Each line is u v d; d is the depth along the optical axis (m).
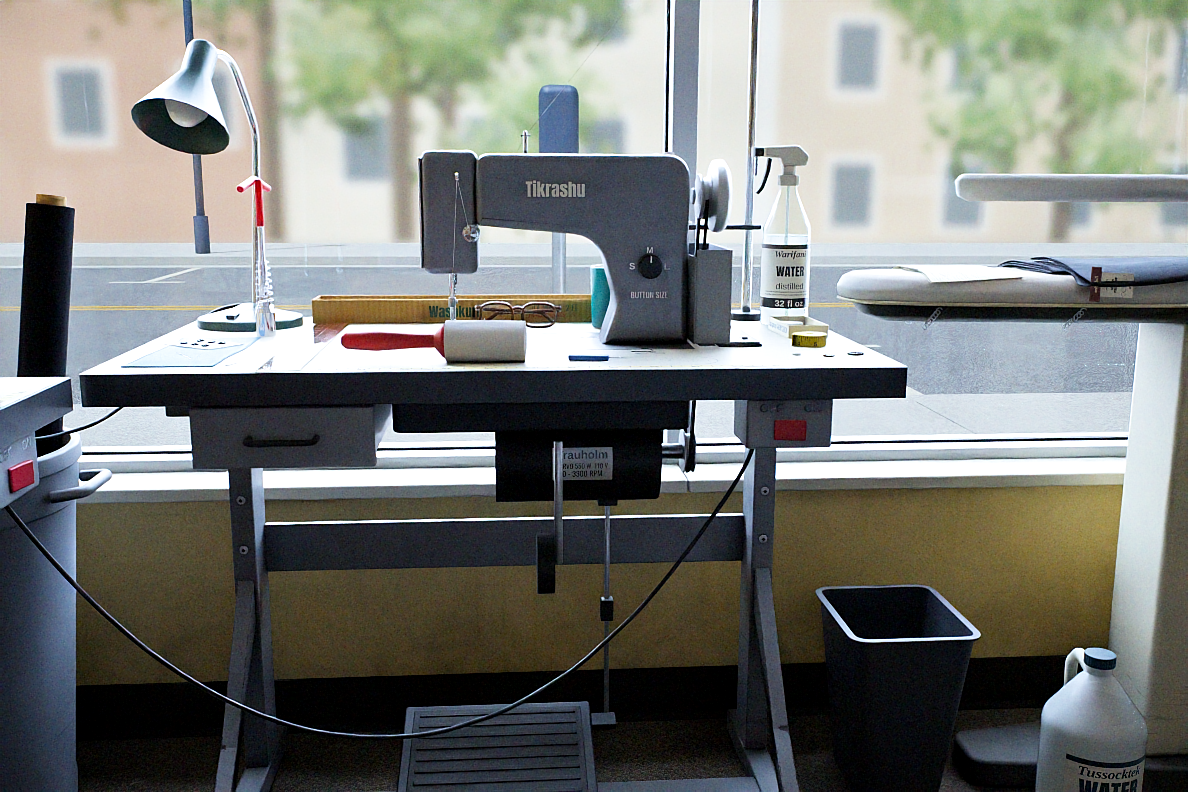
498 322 1.411
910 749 1.776
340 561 1.829
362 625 2.016
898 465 2.067
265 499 1.907
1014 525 2.082
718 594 2.060
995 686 2.138
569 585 2.033
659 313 1.570
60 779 1.713
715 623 2.071
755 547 1.815
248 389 1.338
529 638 2.046
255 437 1.358
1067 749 1.675
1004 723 2.085
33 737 1.643
